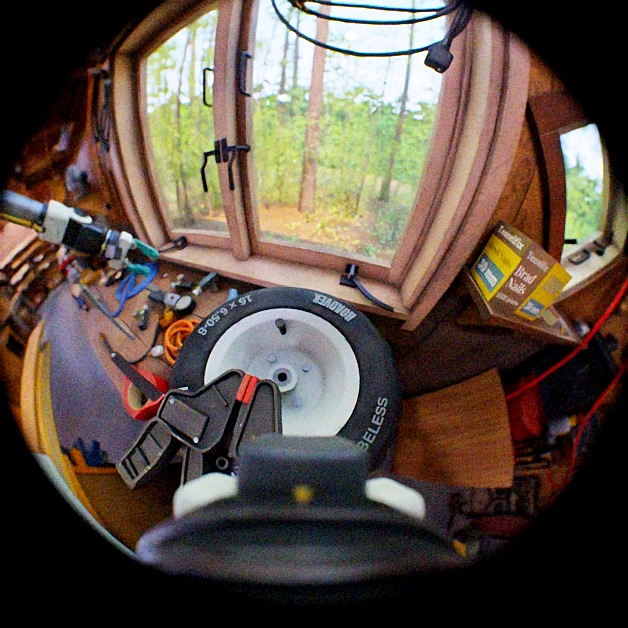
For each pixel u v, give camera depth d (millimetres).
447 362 529
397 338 497
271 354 286
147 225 475
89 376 593
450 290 319
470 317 288
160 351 305
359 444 136
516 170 106
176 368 182
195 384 171
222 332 241
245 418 128
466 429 400
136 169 322
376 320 459
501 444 205
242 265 492
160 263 602
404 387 817
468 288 232
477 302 202
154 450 76
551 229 106
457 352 468
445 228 244
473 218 191
